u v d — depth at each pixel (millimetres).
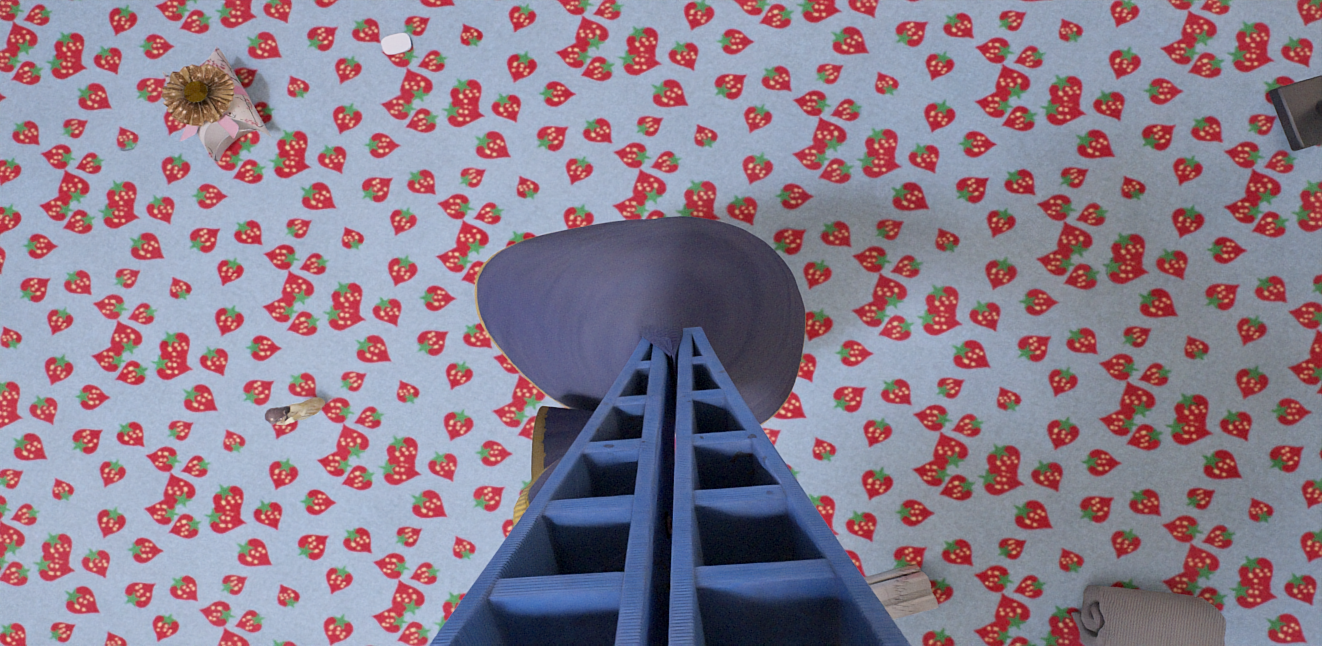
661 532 84
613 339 168
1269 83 601
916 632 606
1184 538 598
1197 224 602
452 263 628
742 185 618
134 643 634
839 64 616
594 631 70
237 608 631
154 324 638
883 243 613
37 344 642
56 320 642
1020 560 604
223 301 636
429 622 624
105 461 638
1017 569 604
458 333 626
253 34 638
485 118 629
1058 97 608
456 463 625
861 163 614
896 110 614
